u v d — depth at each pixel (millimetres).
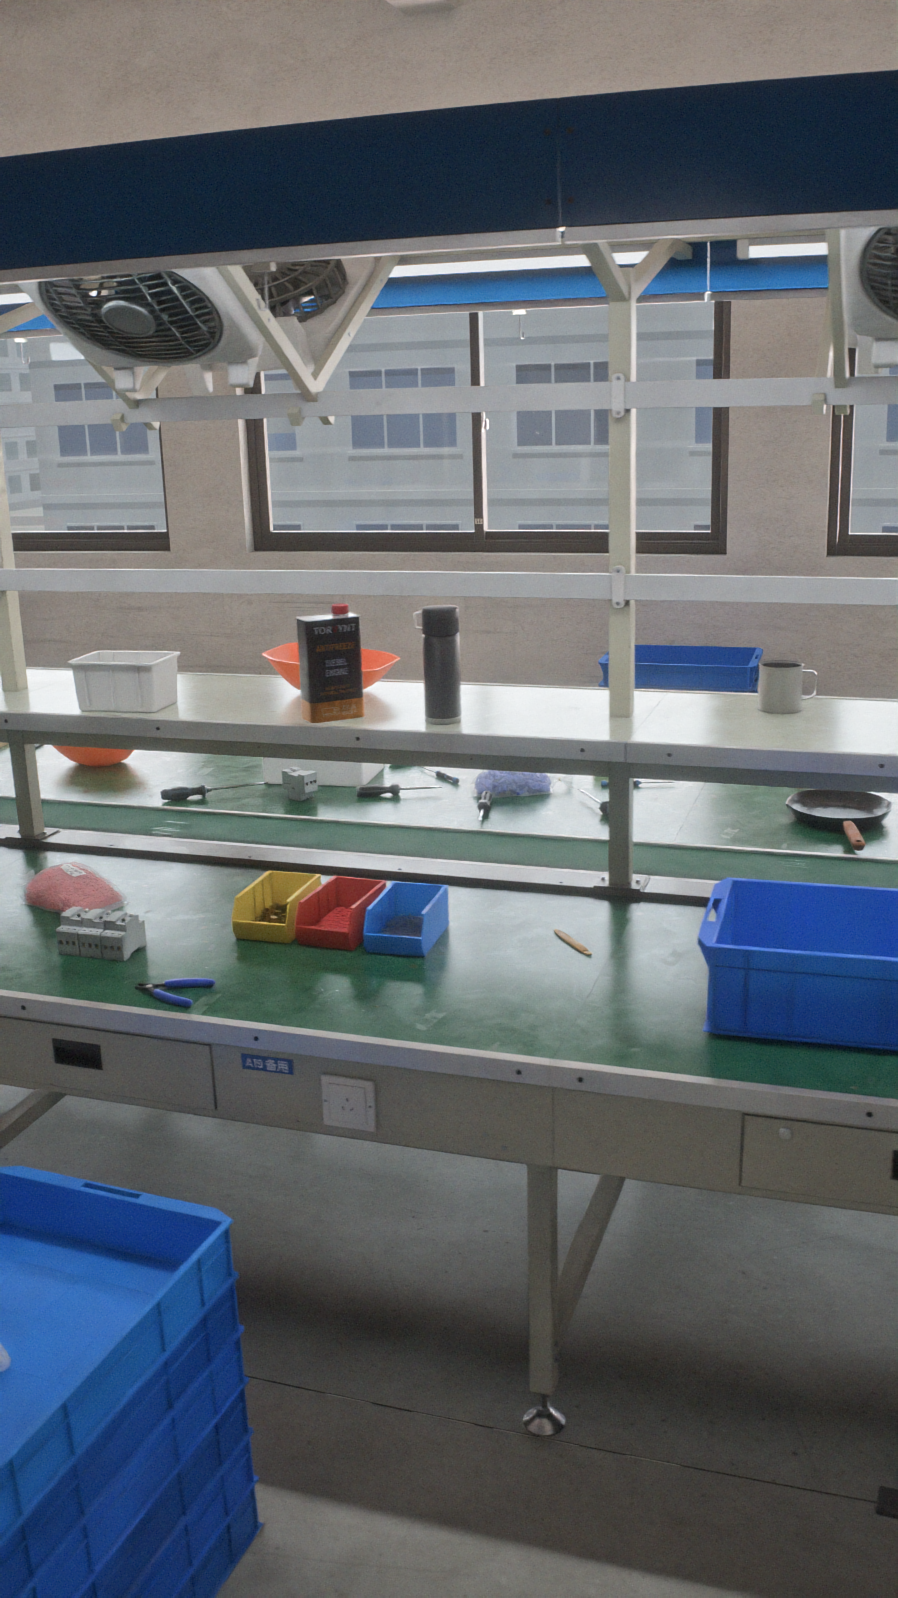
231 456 6252
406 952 2343
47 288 2259
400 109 5590
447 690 2484
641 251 2826
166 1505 1816
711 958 2017
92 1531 1656
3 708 2760
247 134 1814
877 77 1564
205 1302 1879
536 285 3030
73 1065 2244
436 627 2452
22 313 2853
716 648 5625
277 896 2573
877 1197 1864
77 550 6726
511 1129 2019
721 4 5109
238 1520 2020
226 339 2310
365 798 3279
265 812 3191
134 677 2656
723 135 1634
